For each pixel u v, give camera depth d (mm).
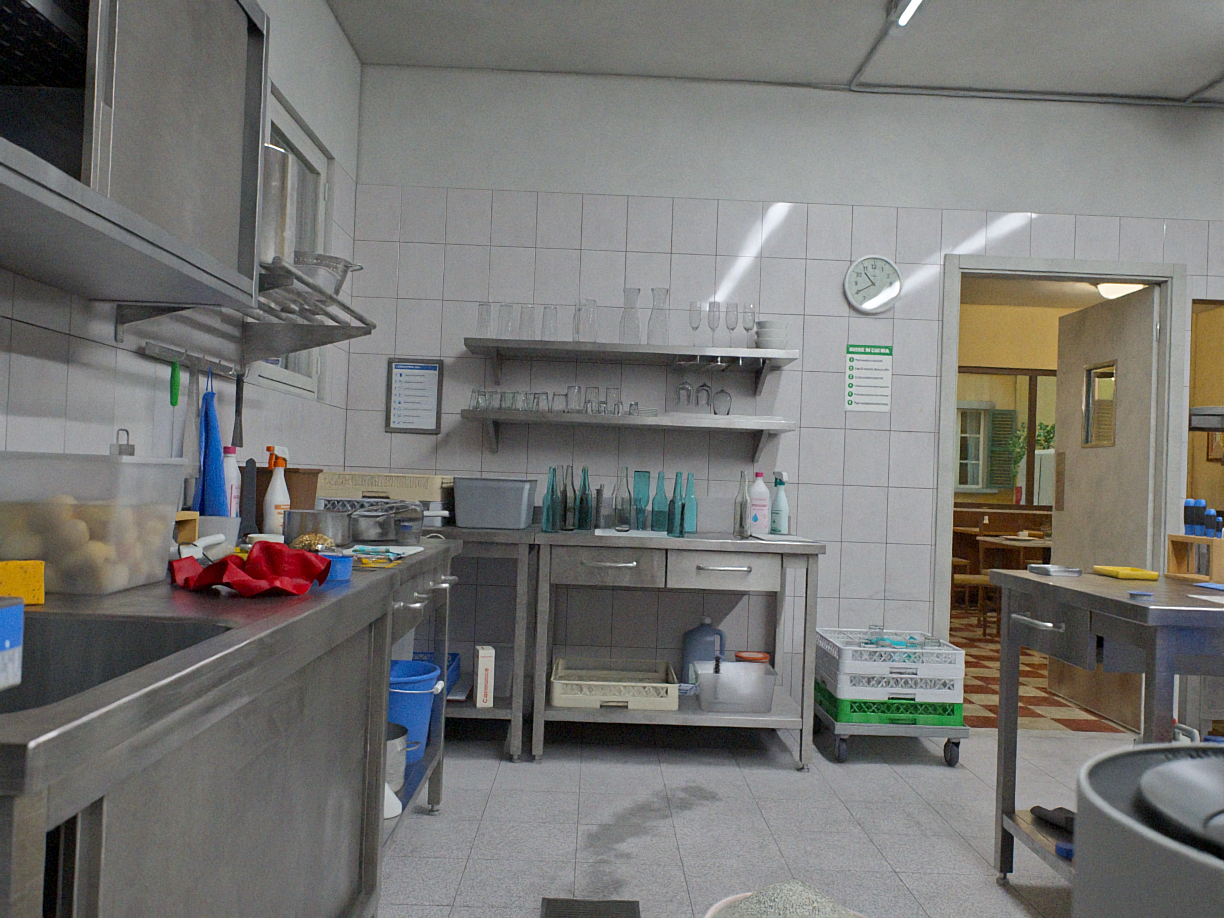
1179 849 359
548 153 4378
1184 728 2570
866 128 4403
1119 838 388
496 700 3814
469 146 4372
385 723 2106
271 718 1368
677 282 4378
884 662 3806
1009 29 3812
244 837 1277
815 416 4379
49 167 1333
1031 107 4417
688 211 4384
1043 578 2528
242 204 2130
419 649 4333
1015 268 4388
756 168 4392
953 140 4409
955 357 4378
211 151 1895
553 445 4356
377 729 2088
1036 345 9448
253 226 2130
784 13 3752
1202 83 4239
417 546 2798
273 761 1384
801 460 4375
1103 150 4420
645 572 3689
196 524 2409
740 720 3686
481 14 3855
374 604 1955
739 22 3840
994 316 9446
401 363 4347
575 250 4373
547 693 3970
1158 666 1991
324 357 4007
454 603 4339
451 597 4339
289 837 1474
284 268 2227
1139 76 4193
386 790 2456
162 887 1032
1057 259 4392
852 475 4378
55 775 778
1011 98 4417
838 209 4396
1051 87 4341
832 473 4376
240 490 2896
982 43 3940
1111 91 4359
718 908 1606
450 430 4350
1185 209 4422
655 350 4066
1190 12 3625
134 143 1586
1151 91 4343
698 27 3895
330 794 1785
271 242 2307
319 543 2498
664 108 4390
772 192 4392
